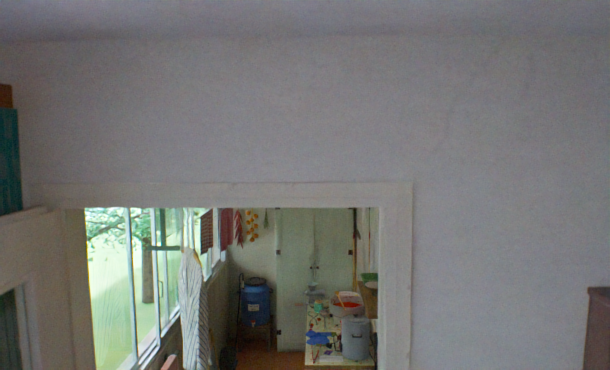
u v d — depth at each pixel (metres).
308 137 1.157
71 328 1.255
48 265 1.125
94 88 1.155
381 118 1.147
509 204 1.165
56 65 1.150
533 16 0.943
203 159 1.170
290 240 4.901
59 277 1.207
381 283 1.219
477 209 1.169
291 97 1.146
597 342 1.146
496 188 1.161
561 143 1.144
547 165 1.151
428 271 1.191
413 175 1.162
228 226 4.010
